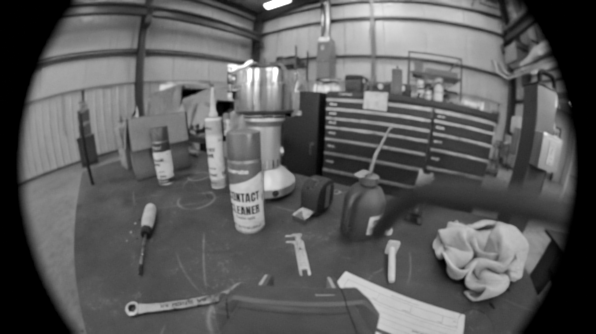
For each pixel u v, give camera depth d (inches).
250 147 12.32
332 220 16.40
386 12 223.89
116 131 24.98
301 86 102.71
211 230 14.15
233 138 11.91
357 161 71.80
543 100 7.66
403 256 11.46
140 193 18.73
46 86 66.49
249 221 13.92
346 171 75.31
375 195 12.64
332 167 78.18
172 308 6.69
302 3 273.57
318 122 75.62
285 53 343.60
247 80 15.83
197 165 30.06
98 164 129.37
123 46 150.41
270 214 17.14
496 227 8.22
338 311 3.72
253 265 11.06
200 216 15.90
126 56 160.80
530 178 10.83
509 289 5.44
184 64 246.58
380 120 62.98
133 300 6.33
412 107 54.77
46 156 84.52
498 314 4.37
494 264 6.28
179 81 244.32
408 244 12.64
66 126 107.50
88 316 3.64
